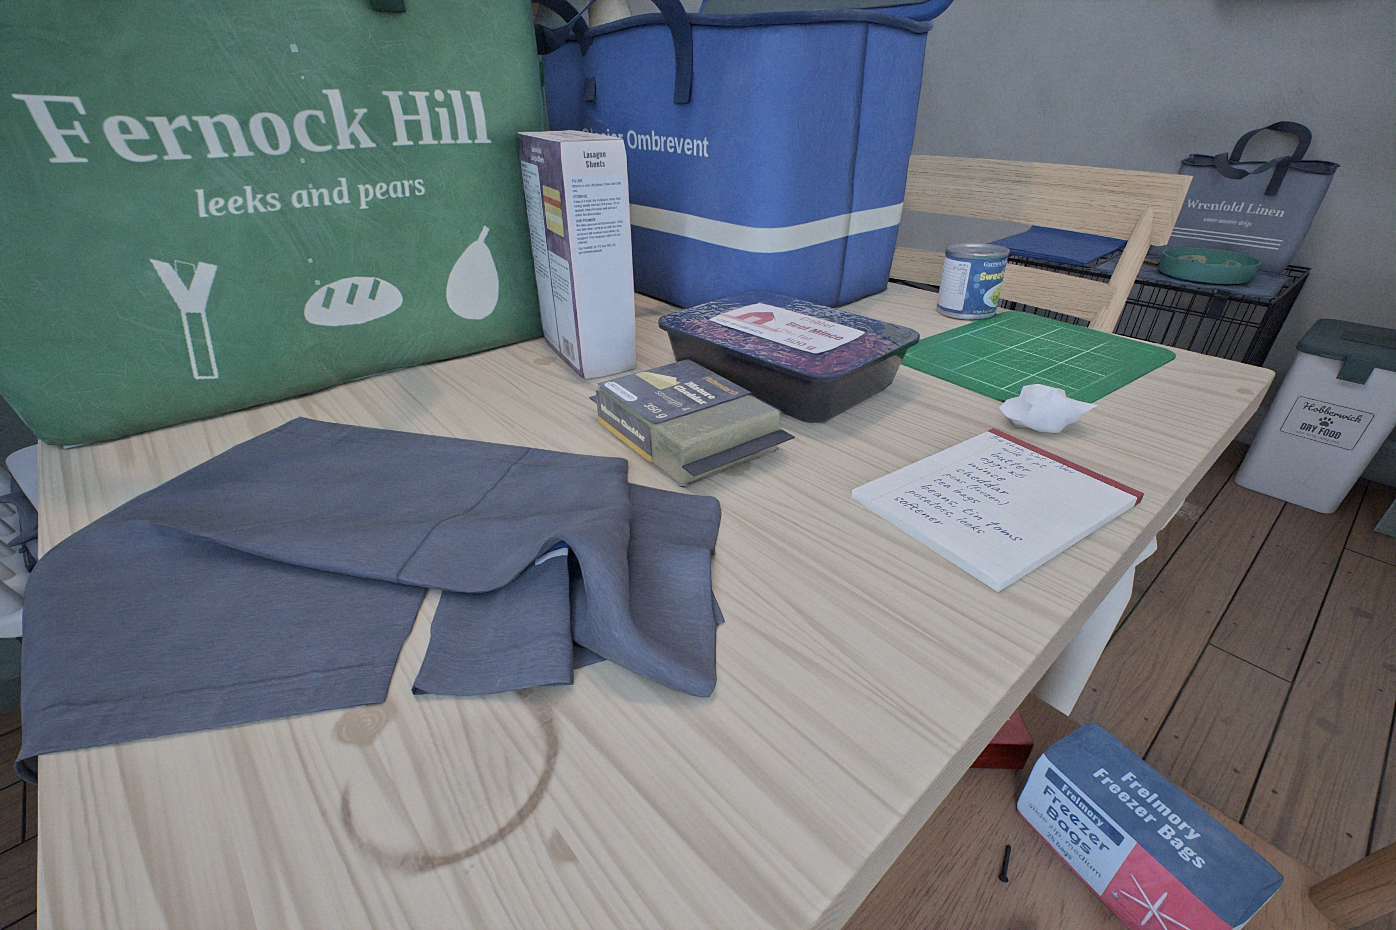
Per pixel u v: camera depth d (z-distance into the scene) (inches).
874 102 25.10
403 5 18.18
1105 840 17.87
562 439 18.26
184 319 17.76
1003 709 11.10
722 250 25.57
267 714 10.17
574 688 10.72
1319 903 18.42
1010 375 22.13
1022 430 18.79
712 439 15.98
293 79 17.26
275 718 10.21
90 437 17.65
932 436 18.46
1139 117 75.84
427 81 19.45
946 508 14.83
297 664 11.05
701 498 15.33
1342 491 64.08
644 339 25.48
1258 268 66.82
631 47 25.43
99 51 14.91
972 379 21.82
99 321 16.74
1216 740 43.03
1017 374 22.21
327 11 17.15
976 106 88.66
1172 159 74.92
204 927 7.70
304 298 19.38
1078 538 14.09
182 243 17.09
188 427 18.84
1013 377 21.98
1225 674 47.84
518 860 8.35
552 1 25.66
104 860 8.36
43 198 15.27
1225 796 39.66
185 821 8.80
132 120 15.67
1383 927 33.62
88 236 15.98
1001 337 25.48
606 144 18.66
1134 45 73.94
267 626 11.82
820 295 27.45
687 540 14.05
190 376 18.41
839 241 26.92
